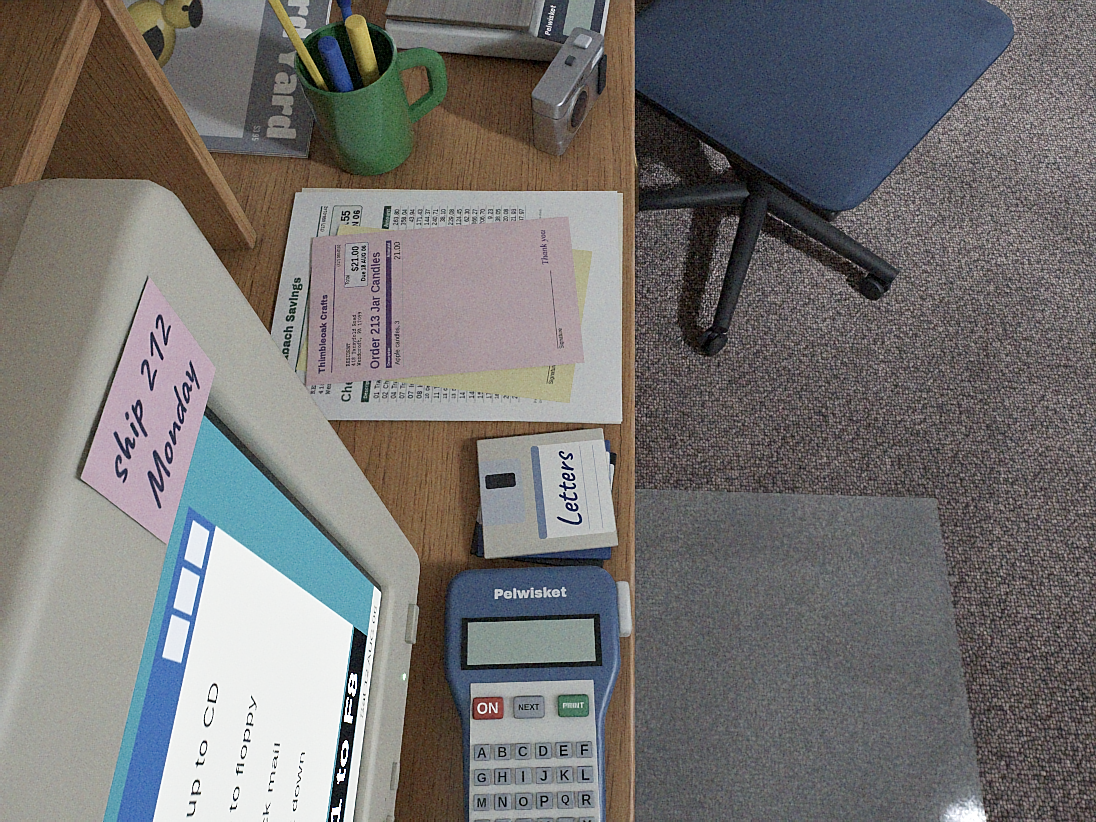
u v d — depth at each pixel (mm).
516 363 639
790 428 1412
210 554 238
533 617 524
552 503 585
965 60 1143
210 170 609
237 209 658
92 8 470
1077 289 1508
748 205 1466
